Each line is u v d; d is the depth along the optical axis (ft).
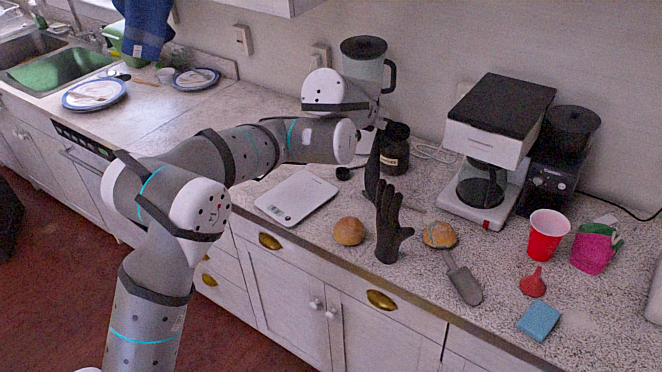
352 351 5.254
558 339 3.402
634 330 3.431
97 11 7.903
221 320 7.148
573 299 3.657
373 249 4.147
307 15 5.382
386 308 4.125
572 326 3.476
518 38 4.141
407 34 4.764
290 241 4.448
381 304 4.131
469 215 4.299
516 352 3.419
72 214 9.164
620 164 4.250
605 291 3.701
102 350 6.849
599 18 3.691
